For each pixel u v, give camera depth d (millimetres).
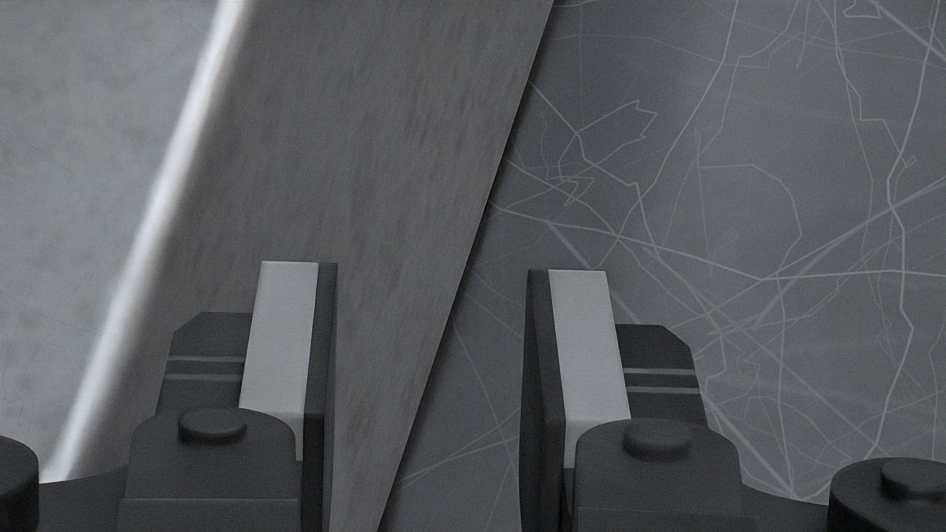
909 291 403
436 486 409
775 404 402
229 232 300
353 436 351
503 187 423
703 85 421
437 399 413
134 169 289
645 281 413
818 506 212
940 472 203
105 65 294
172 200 288
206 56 292
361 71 326
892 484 201
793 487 397
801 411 401
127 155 289
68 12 297
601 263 415
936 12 417
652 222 416
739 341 406
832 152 413
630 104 423
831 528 203
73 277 286
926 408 397
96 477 212
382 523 409
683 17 426
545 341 231
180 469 202
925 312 402
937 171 409
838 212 410
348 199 331
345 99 323
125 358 284
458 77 359
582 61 427
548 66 428
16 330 285
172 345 238
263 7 296
